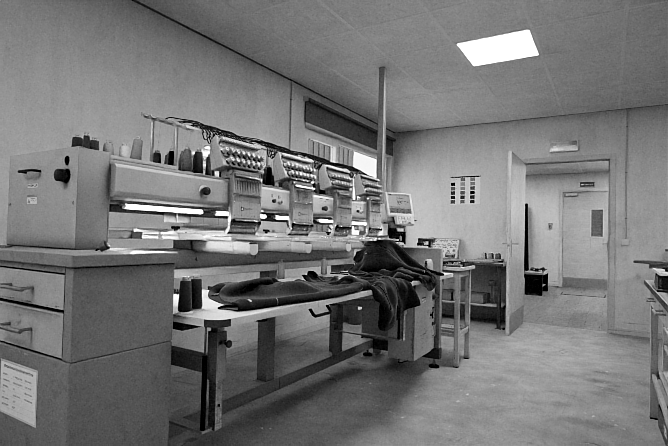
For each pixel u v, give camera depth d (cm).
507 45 375.8
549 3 307.2
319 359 339.7
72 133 283.1
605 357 430.9
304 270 500.0
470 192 640.1
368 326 416.2
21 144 258.6
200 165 218.5
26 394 130.9
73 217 149.0
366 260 315.8
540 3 307.5
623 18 325.3
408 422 268.7
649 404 308.5
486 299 593.4
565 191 1077.3
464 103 539.8
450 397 312.6
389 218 371.9
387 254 309.2
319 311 526.7
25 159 166.8
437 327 382.6
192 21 346.3
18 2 256.7
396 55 401.3
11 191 171.6
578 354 439.8
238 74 408.8
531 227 1116.9
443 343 471.8
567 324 596.1
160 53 337.8
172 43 347.0
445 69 432.3
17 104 256.7
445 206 658.5
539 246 1106.1
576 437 253.9
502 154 619.5
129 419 135.1
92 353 125.2
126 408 134.2
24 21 259.4
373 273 282.9
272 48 393.1
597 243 1042.9
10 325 137.4
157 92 335.9
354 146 607.7
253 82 426.0
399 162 698.3
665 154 525.3
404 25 344.3
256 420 266.3
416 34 359.1
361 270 313.9
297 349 432.6
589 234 1051.8
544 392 327.6
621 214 545.8
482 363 399.7
